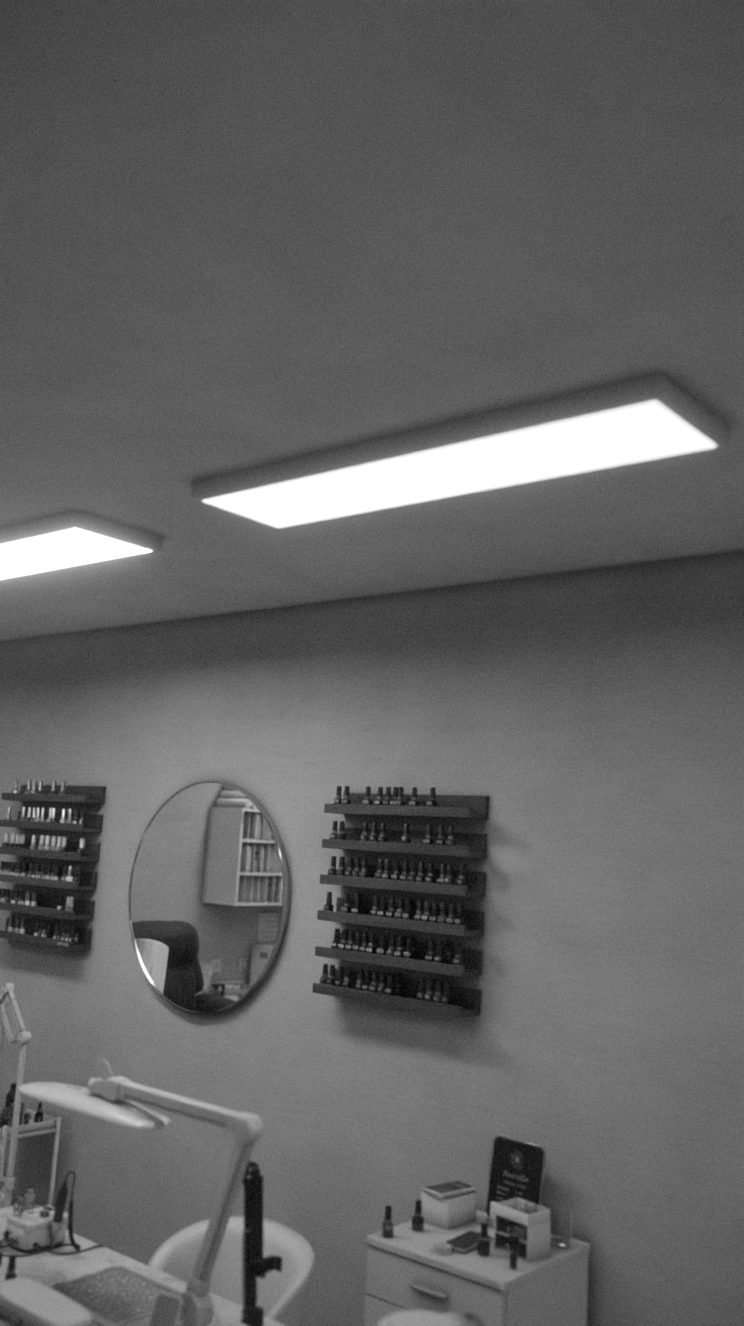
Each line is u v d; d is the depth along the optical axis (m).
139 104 1.307
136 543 3.131
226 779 4.122
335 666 3.870
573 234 1.528
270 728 4.021
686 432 2.091
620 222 1.492
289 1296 2.908
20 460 2.609
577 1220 2.997
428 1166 3.315
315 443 2.386
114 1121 2.586
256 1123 2.391
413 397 2.112
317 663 3.926
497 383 2.027
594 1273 2.944
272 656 4.073
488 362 1.942
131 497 2.848
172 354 1.984
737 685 2.956
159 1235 3.964
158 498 2.843
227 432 2.351
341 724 3.810
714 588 3.040
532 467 2.328
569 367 1.944
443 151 1.362
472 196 1.453
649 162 1.361
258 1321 2.469
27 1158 4.495
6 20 1.183
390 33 1.170
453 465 2.344
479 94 1.256
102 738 4.625
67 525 2.998
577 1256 2.882
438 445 2.227
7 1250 2.924
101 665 4.709
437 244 1.573
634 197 1.434
